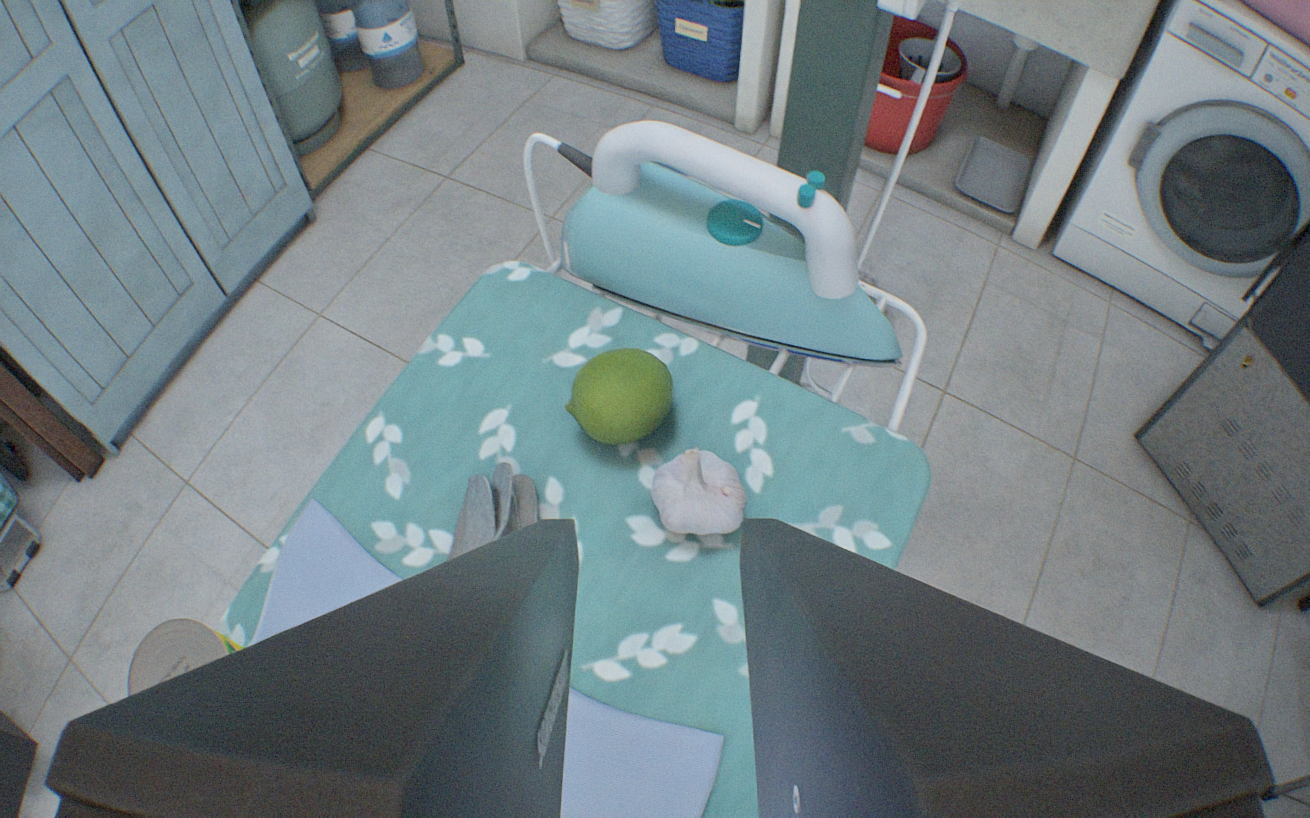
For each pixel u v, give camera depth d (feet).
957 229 6.083
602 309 1.996
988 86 6.836
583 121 6.666
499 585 0.269
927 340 5.539
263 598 1.623
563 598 0.360
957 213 6.174
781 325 1.928
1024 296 5.761
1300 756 3.901
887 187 2.148
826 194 1.666
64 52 3.146
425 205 6.186
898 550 1.692
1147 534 4.789
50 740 3.994
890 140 6.151
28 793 3.780
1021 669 0.173
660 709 1.529
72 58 3.221
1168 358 5.509
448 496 1.751
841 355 1.970
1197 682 4.257
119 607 4.507
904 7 1.506
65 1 2.962
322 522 1.712
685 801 1.431
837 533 1.710
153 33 3.689
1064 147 5.050
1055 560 4.722
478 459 1.795
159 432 5.171
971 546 4.784
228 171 4.901
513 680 0.230
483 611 0.236
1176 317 5.584
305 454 5.092
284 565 1.660
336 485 1.761
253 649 0.186
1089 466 5.055
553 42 7.038
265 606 1.611
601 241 1.936
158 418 5.230
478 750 0.179
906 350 5.494
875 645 0.201
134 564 4.665
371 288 5.771
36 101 3.135
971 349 5.507
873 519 1.725
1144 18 3.775
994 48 6.446
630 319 1.981
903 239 6.009
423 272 5.837
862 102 1.863
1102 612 4.537
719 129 6.611
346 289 5.772
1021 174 6.234
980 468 5.048
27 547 4.679
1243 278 4.856
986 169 6.261
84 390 4.457
